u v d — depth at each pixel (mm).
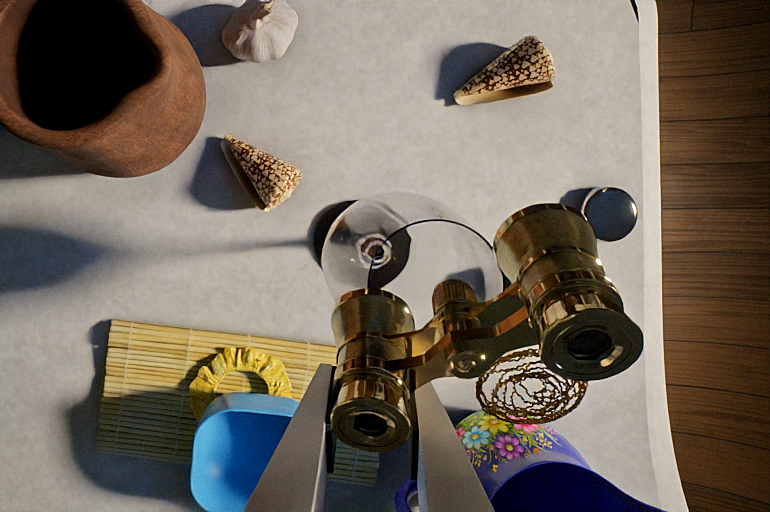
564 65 431
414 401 165
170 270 457
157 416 448
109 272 461
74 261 463
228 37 421
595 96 429
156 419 449
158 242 458
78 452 464
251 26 407
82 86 439
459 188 437
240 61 453
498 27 435
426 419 155
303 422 158
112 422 449
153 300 457
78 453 464
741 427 1003
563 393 188
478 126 436
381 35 443
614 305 123
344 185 445
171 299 456
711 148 1006
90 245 462
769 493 1002
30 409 467
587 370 127
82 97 441
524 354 185
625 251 425
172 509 458
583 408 427
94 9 348
